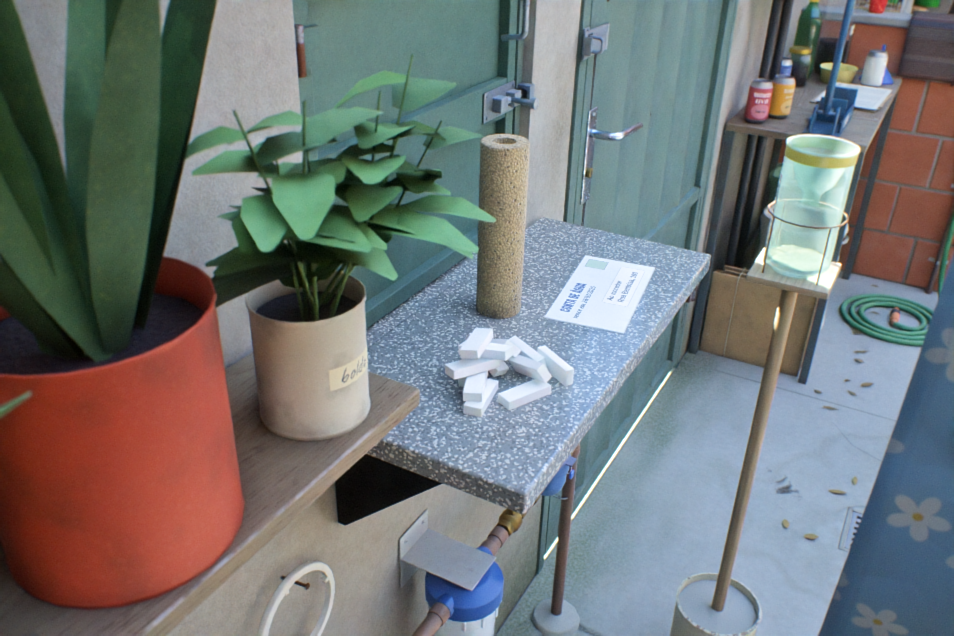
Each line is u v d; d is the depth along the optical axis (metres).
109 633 0.568
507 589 1.874
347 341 0.726
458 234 0.698
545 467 0.888
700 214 2.572
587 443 2.154
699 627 1.679
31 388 0.497
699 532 2.174
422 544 1.367
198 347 0.555
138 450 0.540
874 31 3.118
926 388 0.590
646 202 2.090
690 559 2.091
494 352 0.995
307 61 0.873
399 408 0.805
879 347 3.005
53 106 0.625
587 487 2.233
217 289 0.677
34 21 0.596
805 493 2.314
